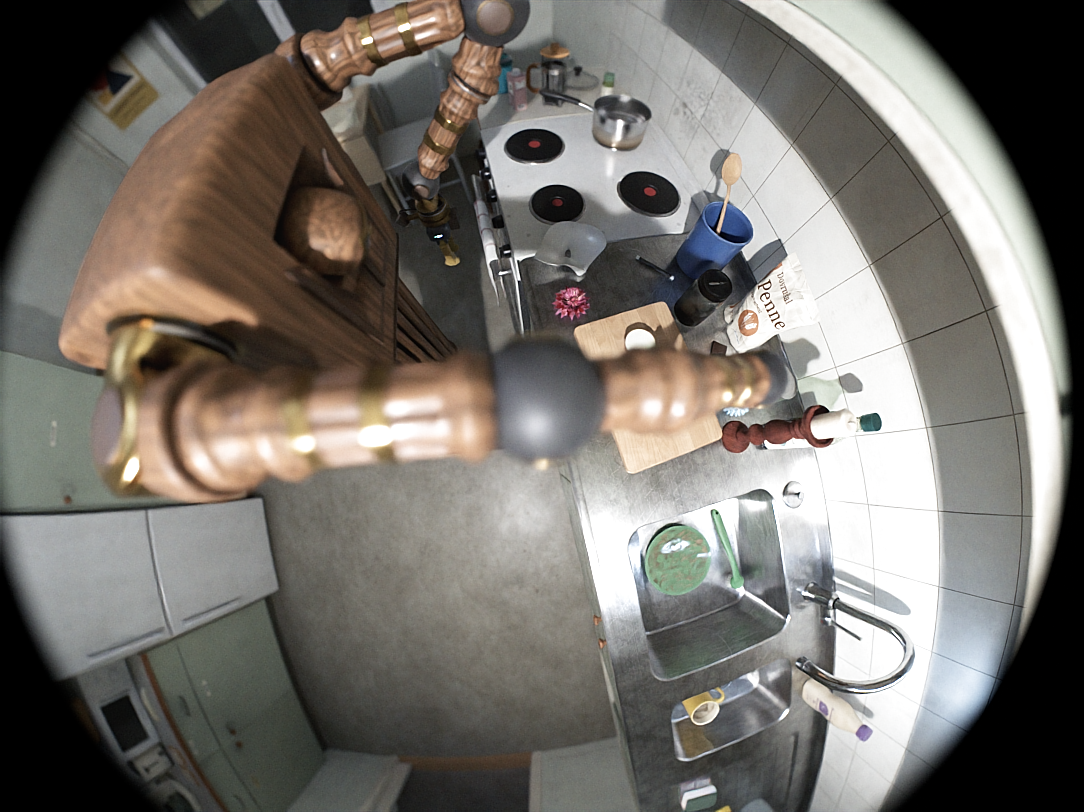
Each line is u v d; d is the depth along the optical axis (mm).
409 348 527
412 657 1333
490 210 1704
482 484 1472
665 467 582
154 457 112
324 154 245
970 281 165
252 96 137
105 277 95
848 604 402
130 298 108
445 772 1189
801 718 450
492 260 821
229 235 150
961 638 160
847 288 380
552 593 1372
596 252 652
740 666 499
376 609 1382
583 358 171
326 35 180
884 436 362
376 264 372
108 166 670
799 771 405
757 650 502
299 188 243
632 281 651
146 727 404
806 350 514
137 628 544
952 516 228
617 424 195
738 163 458
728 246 509
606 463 588
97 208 693
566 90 790
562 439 165
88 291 95
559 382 157
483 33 213
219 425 133
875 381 367
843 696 390
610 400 182
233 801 468
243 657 1009
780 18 103
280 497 1498
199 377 135
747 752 446
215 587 984
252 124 146
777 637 504
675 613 683
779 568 548
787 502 550
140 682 491
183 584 829
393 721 1261
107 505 620
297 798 764
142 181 118
